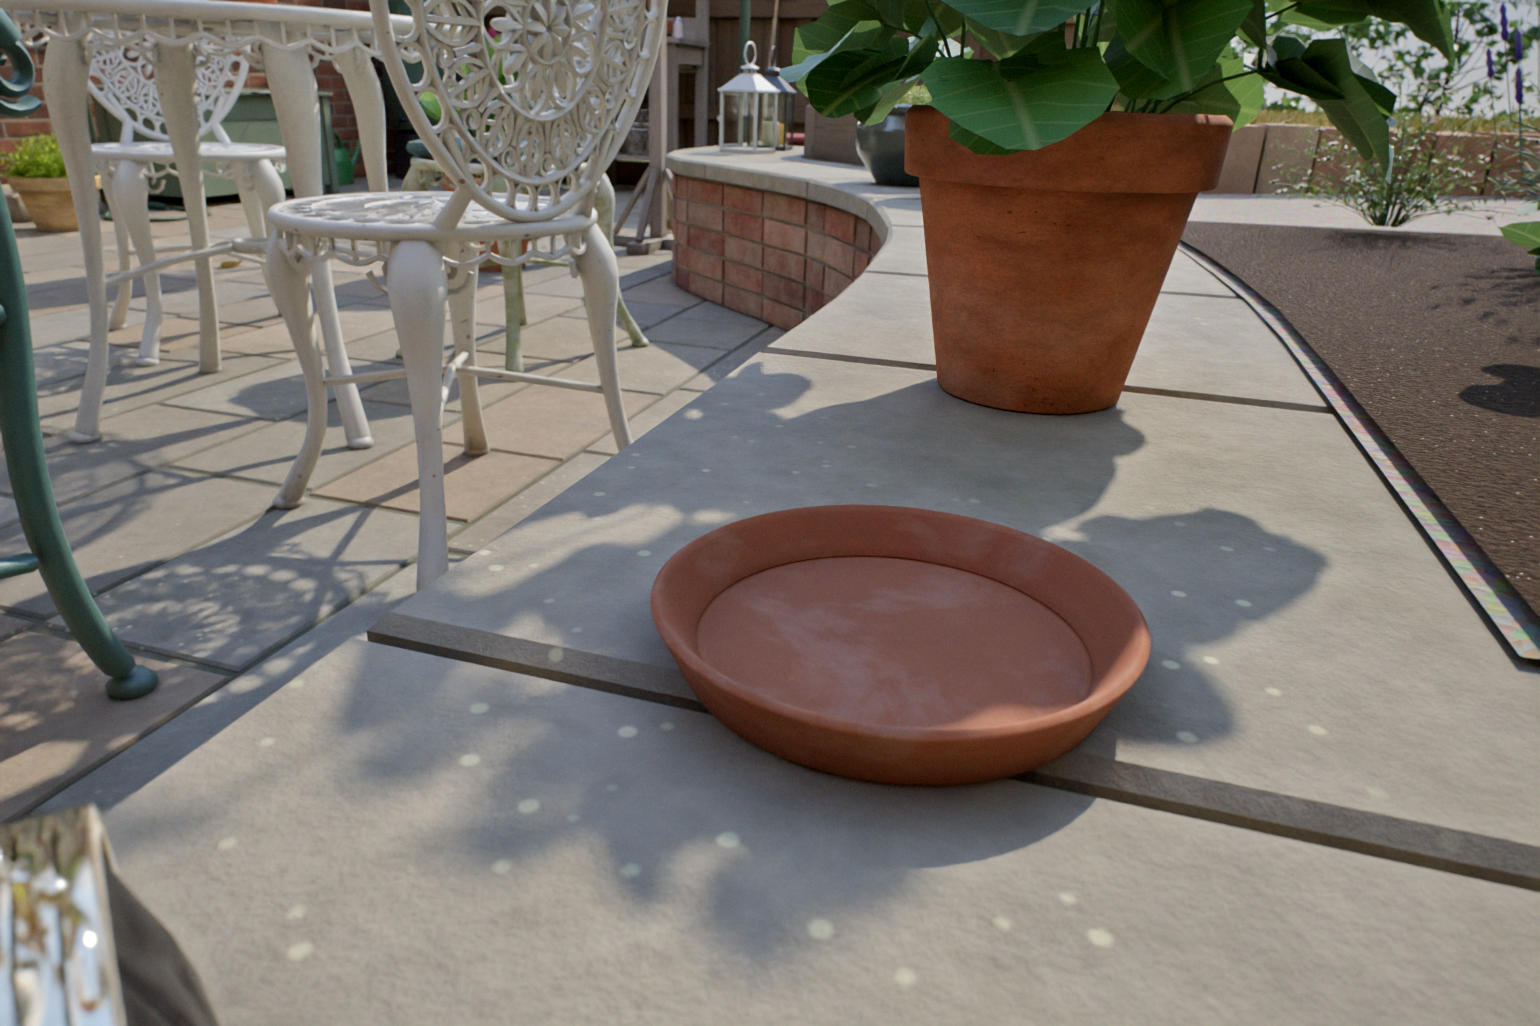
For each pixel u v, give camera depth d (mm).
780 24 6031
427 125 1074
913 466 557
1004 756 288
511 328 2183
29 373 872
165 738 966
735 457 561
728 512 487
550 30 1128
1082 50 478
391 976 229
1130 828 283
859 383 715
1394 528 496
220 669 1089
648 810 284
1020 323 627
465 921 244
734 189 2831
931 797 293
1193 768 310
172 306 2758
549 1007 222
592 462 1716
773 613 376
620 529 464
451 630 377
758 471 542
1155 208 592
